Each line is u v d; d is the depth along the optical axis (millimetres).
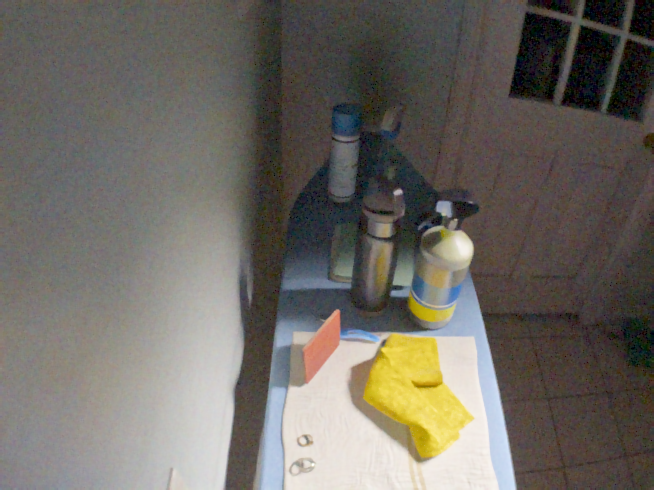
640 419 1574
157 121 353
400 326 834
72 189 228
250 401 960
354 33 1193
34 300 193
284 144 1436
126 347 312
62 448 209
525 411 1646
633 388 1693
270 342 1359
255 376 1037
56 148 206
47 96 190
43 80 184
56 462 201
